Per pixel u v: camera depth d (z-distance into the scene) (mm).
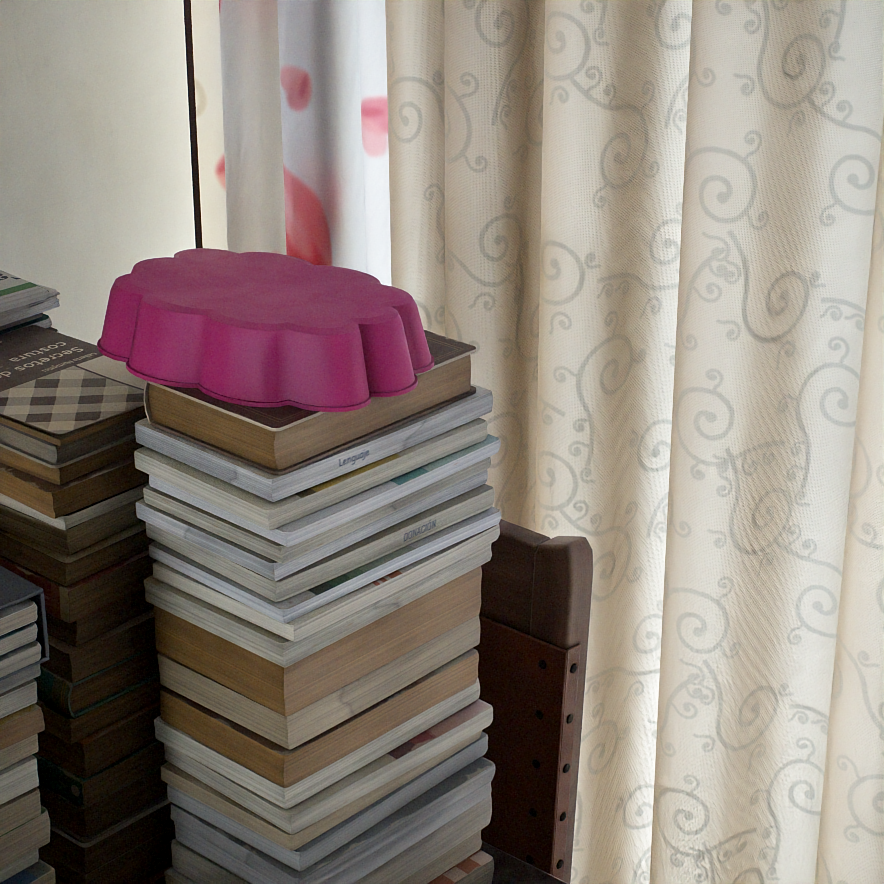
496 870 1642
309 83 1882
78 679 1464
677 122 1718
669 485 1724
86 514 1430
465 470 1464
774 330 1651
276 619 1366
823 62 1586
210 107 2029
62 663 1462
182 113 2029
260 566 1361
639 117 1691
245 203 1966
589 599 1720
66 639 1461
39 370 1491
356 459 1381
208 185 2063
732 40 1539
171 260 1469
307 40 1865
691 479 1692
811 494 1740
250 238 1979
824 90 1596
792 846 1881
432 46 1777
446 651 1521
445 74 1737
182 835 1538
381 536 1420
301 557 1368
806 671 1808
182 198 2060
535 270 1835
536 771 1767
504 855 1660
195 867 1538
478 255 1773
